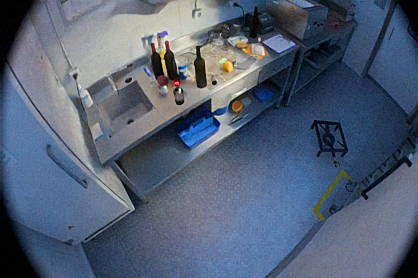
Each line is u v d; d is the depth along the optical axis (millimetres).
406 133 2270
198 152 1882
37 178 668
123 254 1529
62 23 856
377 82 2857
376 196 773
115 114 1493
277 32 1844
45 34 802
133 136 1157
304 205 1800
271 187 1918
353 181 1901
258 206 1817
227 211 1797
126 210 1448
